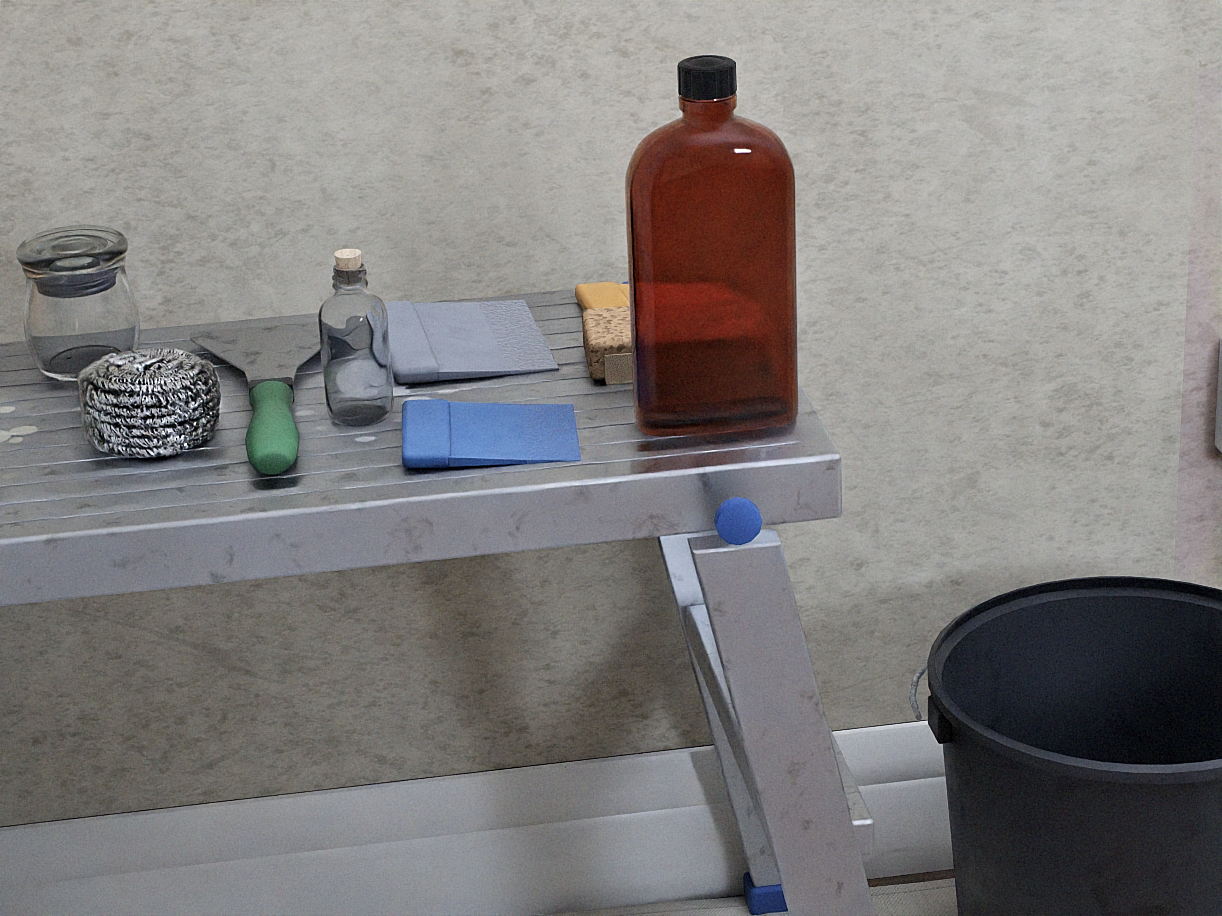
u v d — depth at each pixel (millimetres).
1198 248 1920
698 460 1545
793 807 1608
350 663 1946
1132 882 1713
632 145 1826
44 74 1746
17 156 1764
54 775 1945
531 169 1822
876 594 1990
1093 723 1931
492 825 1999
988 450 1958
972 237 1890
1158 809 1685
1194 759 1919
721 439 1570
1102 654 1914
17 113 1753
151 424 1565
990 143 1865
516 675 1971
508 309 1764
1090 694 1924
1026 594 1894
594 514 1536
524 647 1963
